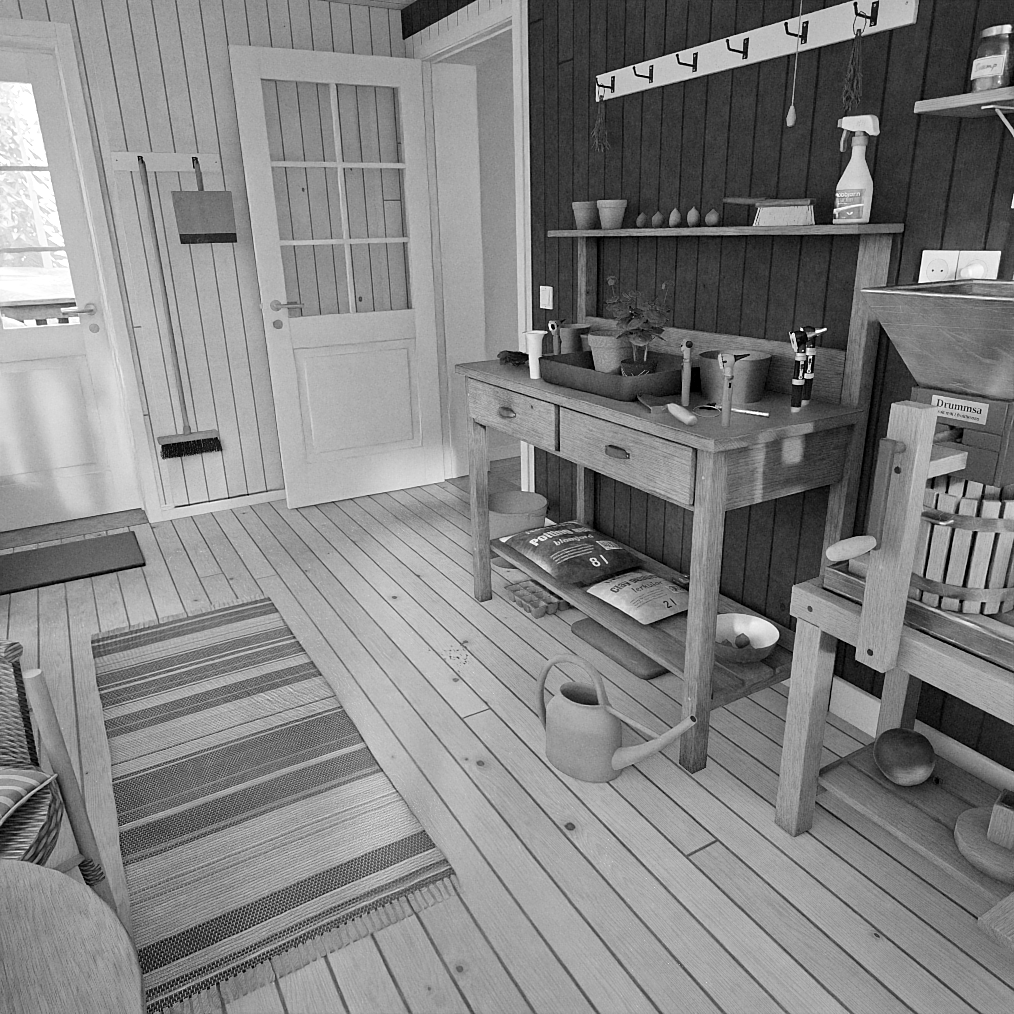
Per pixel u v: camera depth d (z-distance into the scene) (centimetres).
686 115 226.9
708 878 165.2
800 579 222.8
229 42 339.0
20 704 145.8
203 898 162.6
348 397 389.1
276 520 378.5
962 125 161.7
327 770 200.5
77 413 372.3
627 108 247.9
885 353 186.5
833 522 200.7
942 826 157.4
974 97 140.1
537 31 281.0
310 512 388.2
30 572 322.5
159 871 169.8
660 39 230.1
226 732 216.8
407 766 202.1
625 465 193.6
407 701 230.0
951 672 134.0
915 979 142.1
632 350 223.5
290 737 214.0
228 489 393.2
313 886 165.0
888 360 186.2
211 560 333.6
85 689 240.2
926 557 144.1
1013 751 177.7
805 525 217.5
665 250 245.1
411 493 412.7
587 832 178.6
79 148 322.7
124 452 387.1
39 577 317.5
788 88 195.8
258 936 153.5
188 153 341.7
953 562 140.2
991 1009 136.4
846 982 141.9
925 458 129.1
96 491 385.7
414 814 185.4
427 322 396.9
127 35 320.2
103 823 185.0
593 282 274.9
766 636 208.8
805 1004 138.1
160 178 340.4
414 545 344.2
